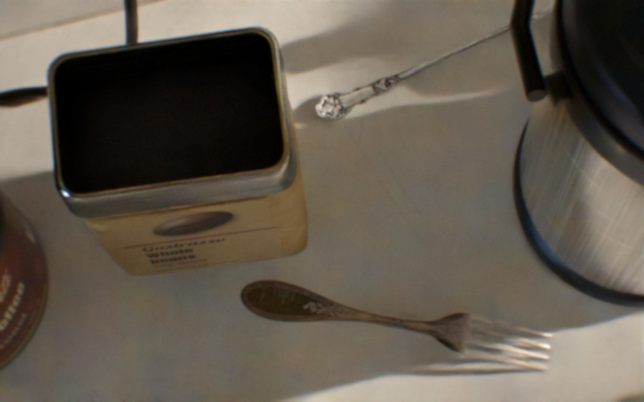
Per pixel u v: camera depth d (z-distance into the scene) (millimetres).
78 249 938
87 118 801
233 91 800
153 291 929
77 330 925
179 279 930
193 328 922
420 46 963
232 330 920
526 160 863
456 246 927
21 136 960
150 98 801
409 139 947
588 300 914
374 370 910
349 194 939
